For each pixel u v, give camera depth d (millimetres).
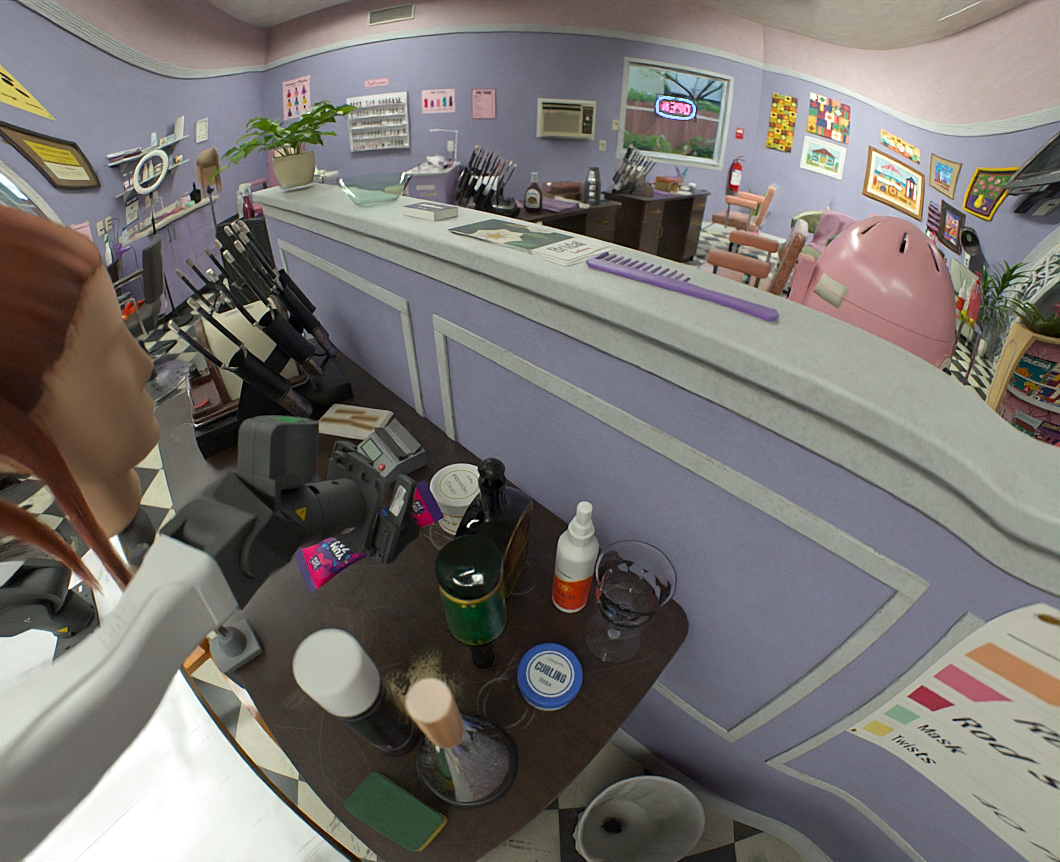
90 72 1850
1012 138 2576
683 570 540
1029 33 2418
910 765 343
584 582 511
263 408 796
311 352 790
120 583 243
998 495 198
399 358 863
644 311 388
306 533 324
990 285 3191
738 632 514
